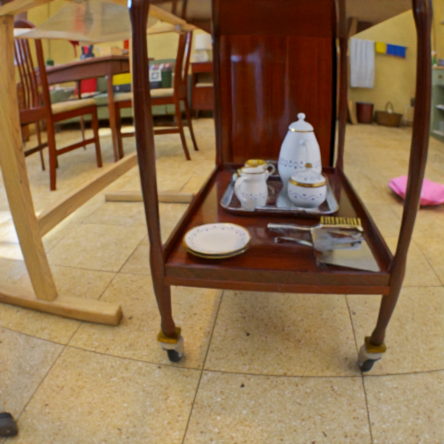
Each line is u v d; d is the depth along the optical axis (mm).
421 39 348
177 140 2903
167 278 561
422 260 1004
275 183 983
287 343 723
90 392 587
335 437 486
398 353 654
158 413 554
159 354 700
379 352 559
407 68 3756
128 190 1709
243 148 1229
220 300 879
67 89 4033
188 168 2044
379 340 554
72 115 1825
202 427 527
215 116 1050
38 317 793
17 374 602
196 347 721
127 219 1371
